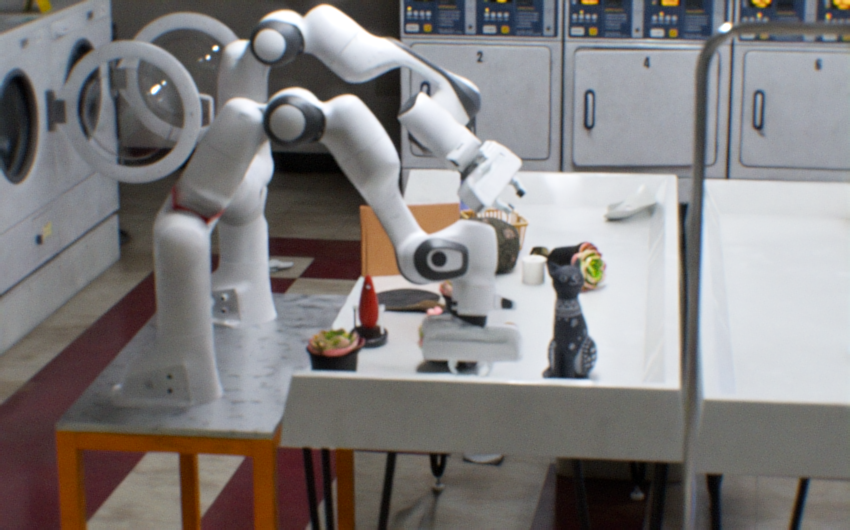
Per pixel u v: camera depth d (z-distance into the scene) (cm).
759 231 500.4
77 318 716.2
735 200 518.0
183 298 379.1
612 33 789.7
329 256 797.9
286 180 932.9
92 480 561.4
